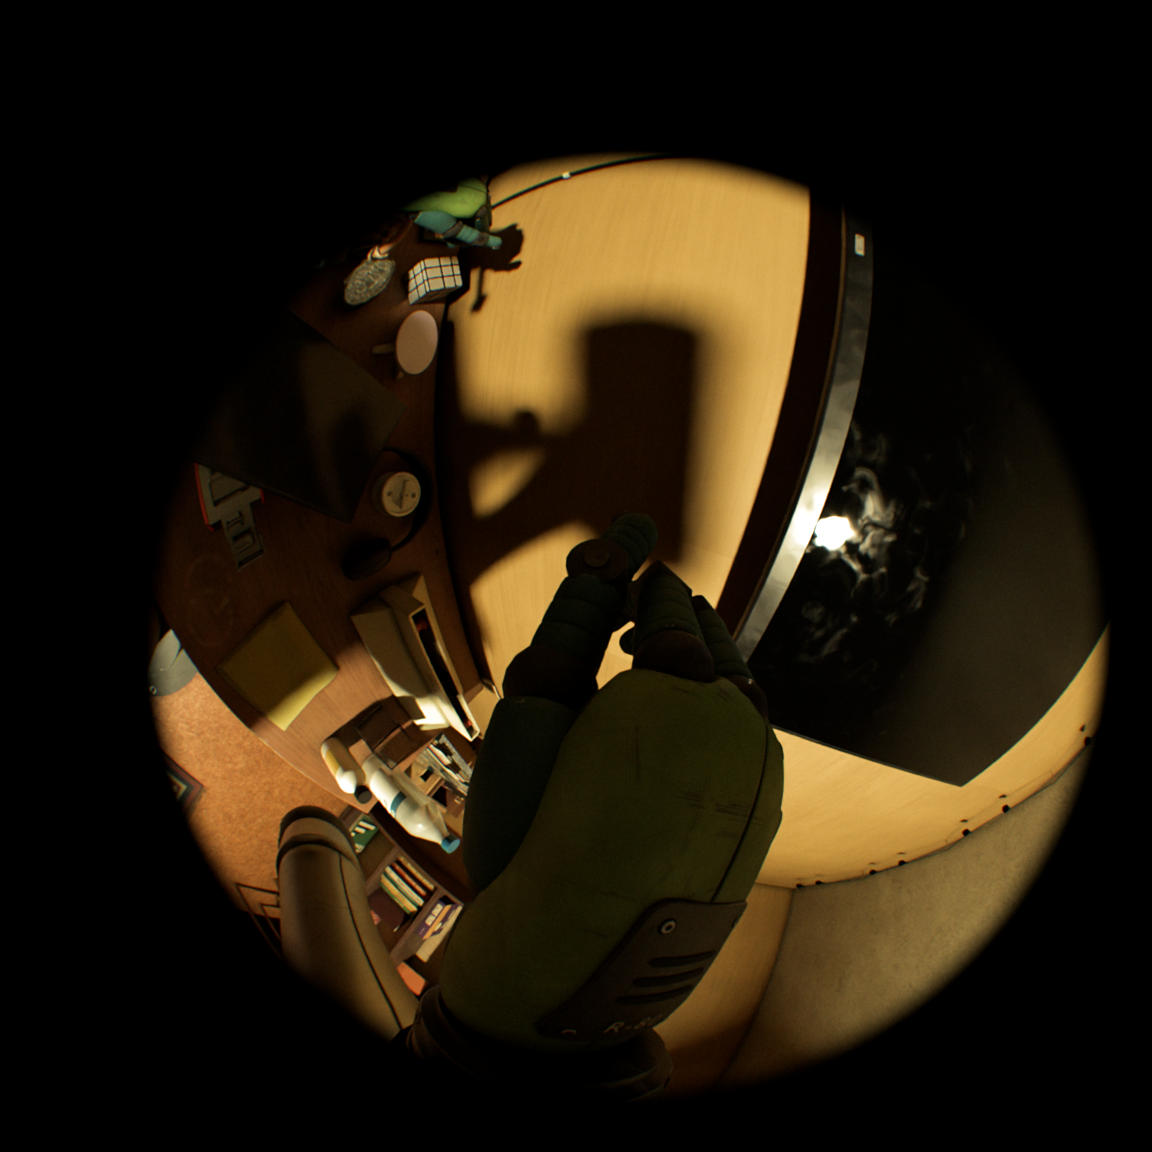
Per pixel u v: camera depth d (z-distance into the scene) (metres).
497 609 0.480
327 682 0.251
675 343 0.162
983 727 0.136
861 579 0.162
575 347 0.188
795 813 0.490
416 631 0.310
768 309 0.108
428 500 0.327
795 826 0.528
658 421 0.217
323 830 0.088
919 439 0.086
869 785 0.352
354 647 0.301
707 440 0.211
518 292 0.146
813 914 0.728
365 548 0.253
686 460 0.230
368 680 0.339
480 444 0.298
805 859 0.662
